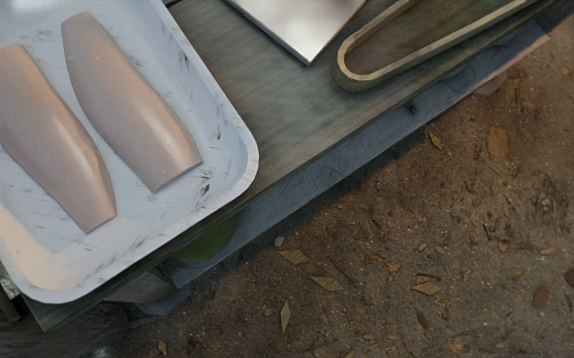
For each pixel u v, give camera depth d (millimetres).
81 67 496
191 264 1000
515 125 1501
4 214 464
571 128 1521
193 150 495
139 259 461
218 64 533
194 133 511
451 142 1465
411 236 1392
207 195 487
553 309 1397
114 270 455
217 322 1285
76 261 470
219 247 914
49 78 505
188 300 1288
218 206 478
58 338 689
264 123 525
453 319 1358
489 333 1362
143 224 483
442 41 539
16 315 552
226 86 529
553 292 1407
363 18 565
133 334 1255
